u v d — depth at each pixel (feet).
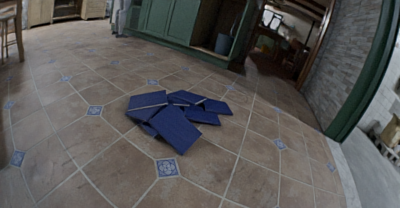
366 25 2.085
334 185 1.702
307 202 1.410
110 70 3.023
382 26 1.450
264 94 4.392
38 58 2.385
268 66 9.137
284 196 1.494
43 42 3.375
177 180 1.440
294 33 18.552
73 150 1.212
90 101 1.985
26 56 2.208
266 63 9.968
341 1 3.639
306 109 4.504
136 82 2.910
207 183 1.504
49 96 1.642
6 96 0.995
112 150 1.466
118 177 1.224
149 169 1.448
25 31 4.156
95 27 6.975
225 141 2.193
